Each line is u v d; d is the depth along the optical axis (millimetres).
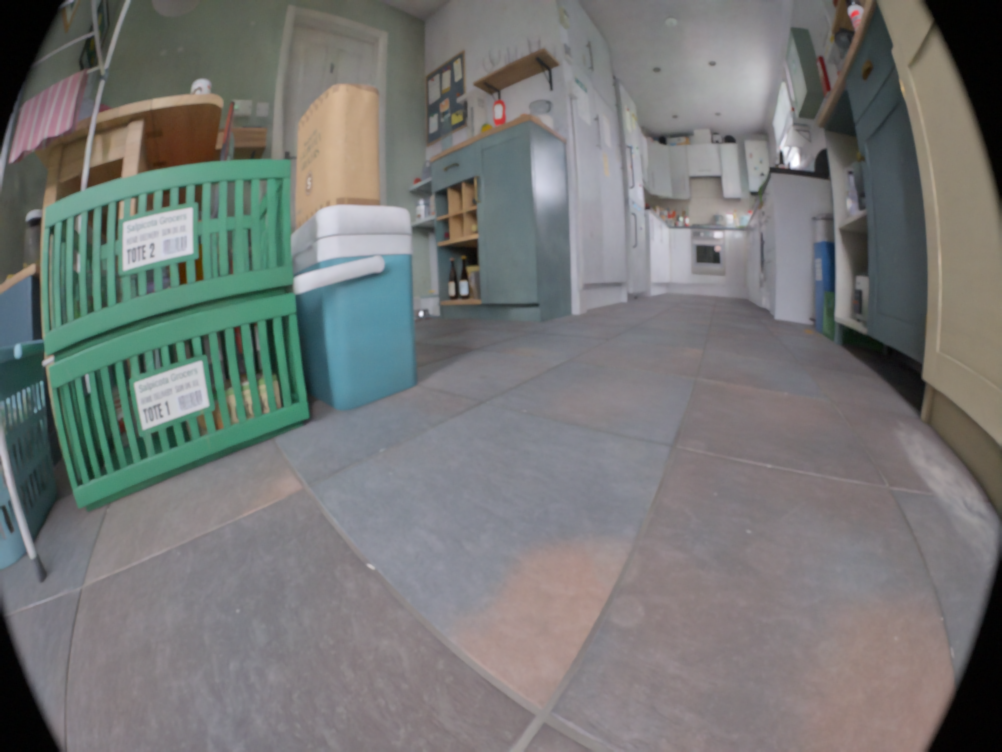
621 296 2829
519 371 803
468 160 1741
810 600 138
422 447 455
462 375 801
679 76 2853
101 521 193
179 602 161
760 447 351
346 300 574
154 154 549
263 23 1218
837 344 925
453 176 1837
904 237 300
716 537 235
